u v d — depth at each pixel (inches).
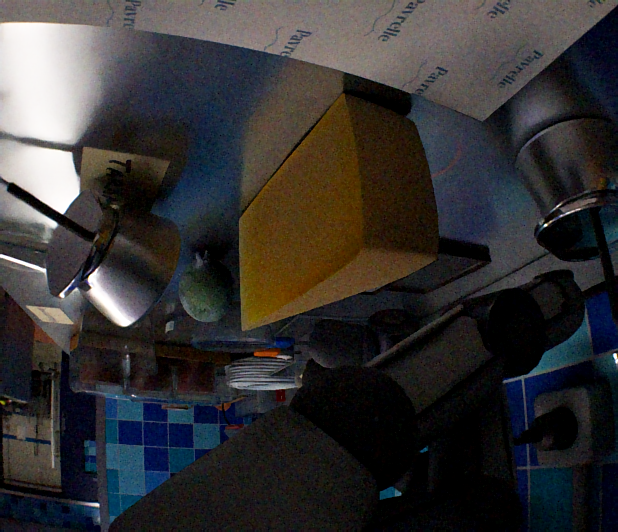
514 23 6.46
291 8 5.86
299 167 9.91
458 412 2.79
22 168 9.84
